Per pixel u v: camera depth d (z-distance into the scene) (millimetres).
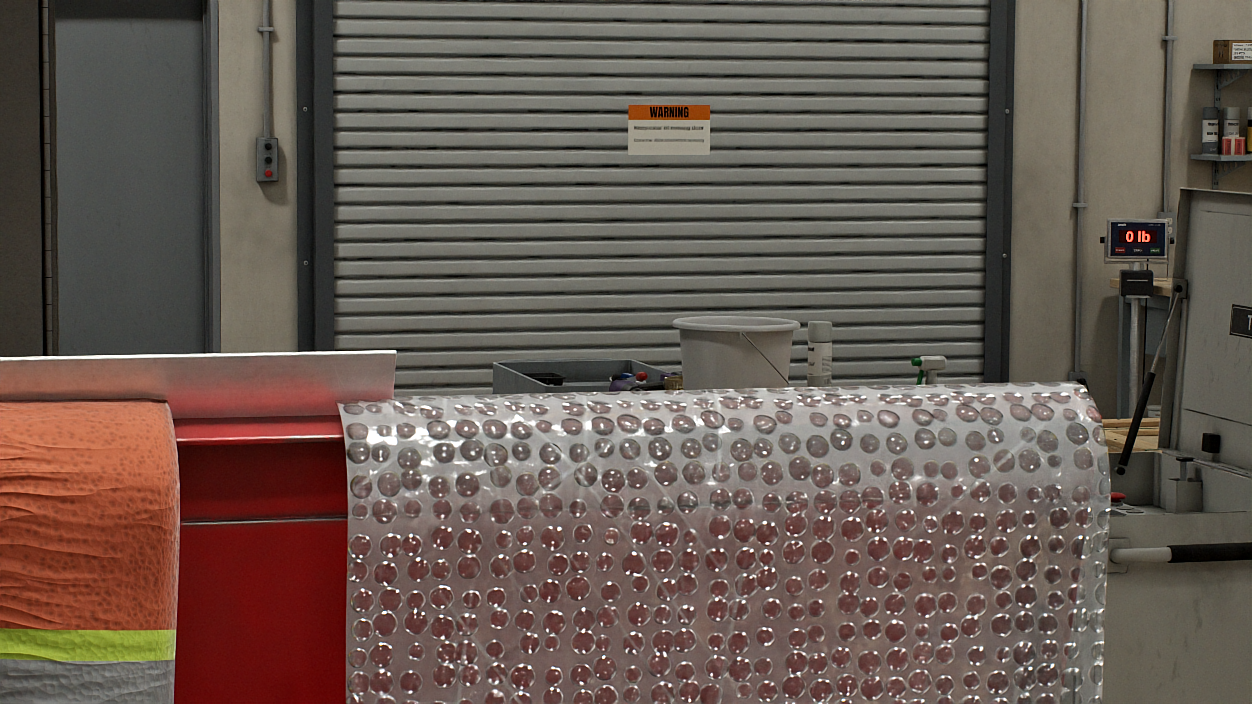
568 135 11767
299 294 11577
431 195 11645
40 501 1041
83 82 11473
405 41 11565
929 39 12124
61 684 1045
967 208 12232
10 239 5492
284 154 11539
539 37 11709
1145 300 12200
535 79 11713
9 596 1041
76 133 11483
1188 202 5993
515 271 11760
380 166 11594
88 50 11467
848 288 12137
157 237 11599
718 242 11968
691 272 11956
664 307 11935
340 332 11611
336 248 11567
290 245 11577
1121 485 6006
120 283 11578
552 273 11804
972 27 12173
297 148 11531
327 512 1125
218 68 11444
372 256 11608
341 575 1133
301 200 11546
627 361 9331
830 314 12118
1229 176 12587
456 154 11656
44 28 5475
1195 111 12520
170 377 1080
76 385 1073
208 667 1133
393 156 11592
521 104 11706
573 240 11825
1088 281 12463
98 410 1066
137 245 11582
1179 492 5794
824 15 11997
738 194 11971
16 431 1049
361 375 1099
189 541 1112
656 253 11905
